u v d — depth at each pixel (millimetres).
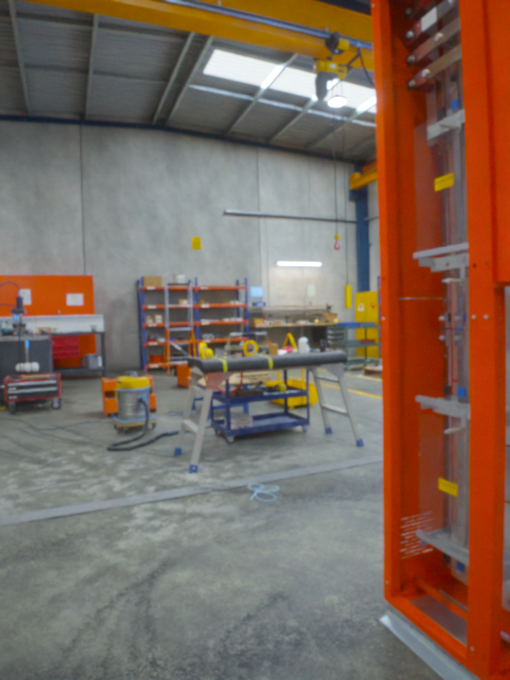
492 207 1068
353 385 6900
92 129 9661
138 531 2259
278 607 1622
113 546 2107
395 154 1501
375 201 11845
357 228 12136
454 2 1253
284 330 11520
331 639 1443
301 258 11650
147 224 10166
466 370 1505
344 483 2845
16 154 9117
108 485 2920
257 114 9901
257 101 9351
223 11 5008
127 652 1404
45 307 8999
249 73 8252
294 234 11557
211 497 2684
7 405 5626
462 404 1273
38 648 1421
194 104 9467
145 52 7510
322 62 5505
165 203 10305
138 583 1797
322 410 4036
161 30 6969
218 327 10860
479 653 1153
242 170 10983
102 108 9419
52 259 9442
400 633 1448
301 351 3562
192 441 3958
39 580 1822
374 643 1415
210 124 10438
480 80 1082
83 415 5198
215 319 10827
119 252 9954
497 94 1041
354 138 11102
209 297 10757
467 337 1496
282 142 11365
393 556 1492
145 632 1500
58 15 6342
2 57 7251
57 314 9088
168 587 1766
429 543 1463
